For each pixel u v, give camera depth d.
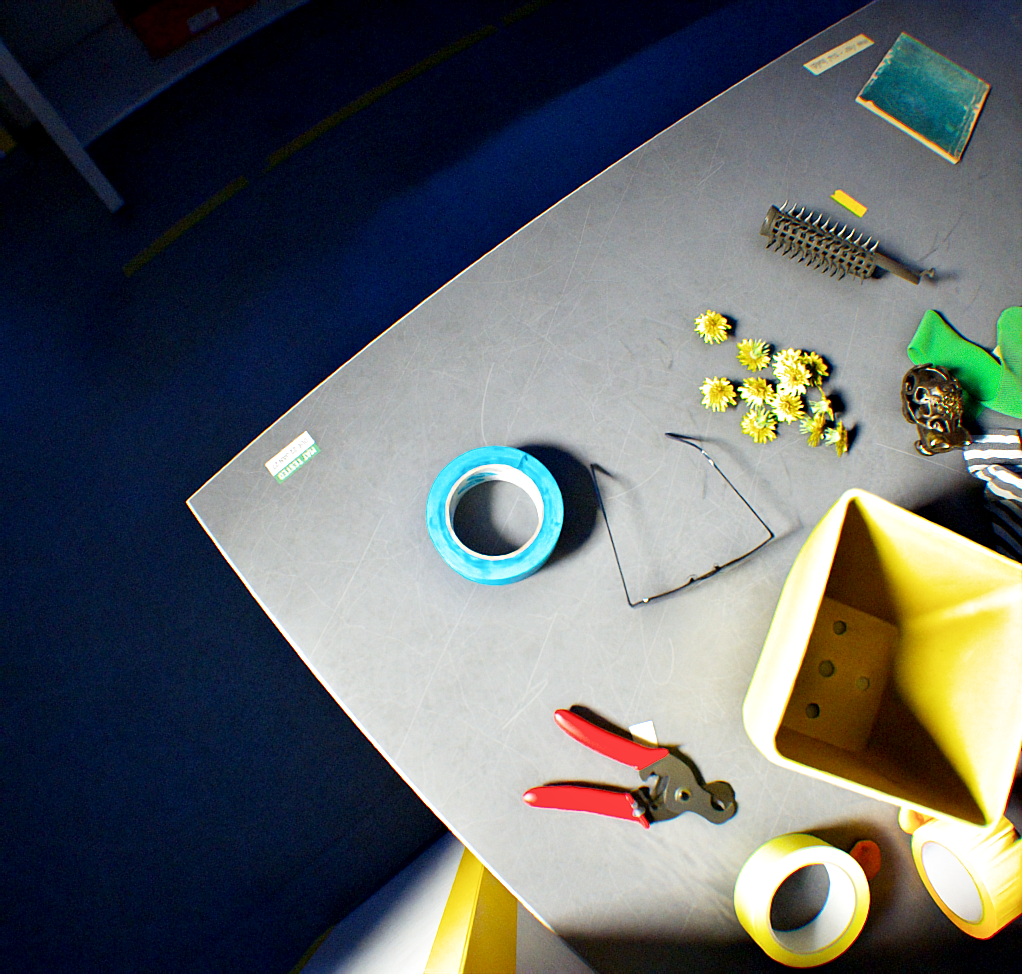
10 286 1.638
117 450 1.487
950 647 0.473
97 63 1.665
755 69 1.871
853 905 0.436
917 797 0.409
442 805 0.505
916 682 0.492
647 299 0.636
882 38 0.778
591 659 0.540
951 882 0.457
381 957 0.617
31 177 1.765
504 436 0.594
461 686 0.533
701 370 0.614
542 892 0.484
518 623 0.548
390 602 0.552
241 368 1.548
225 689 1.332
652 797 0.503
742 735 0.521
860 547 0.469
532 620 0.549
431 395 0.605
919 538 0.423
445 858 0.912
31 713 1.299
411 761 0.515
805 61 0.752
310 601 0.551
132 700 1.318
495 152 1.741
